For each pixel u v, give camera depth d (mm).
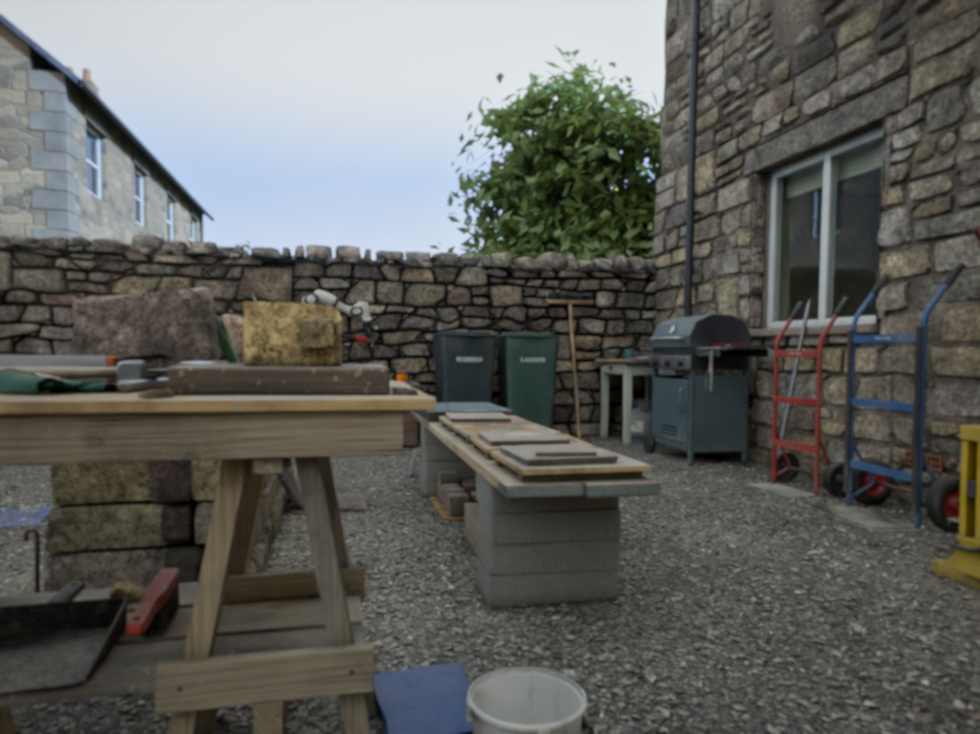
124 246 5911
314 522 1083
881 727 1521
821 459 4495
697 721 1517
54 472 1891
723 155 5610
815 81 4570
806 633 1997
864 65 4177
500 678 1336
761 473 4696
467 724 1446
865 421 4105
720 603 2232
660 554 2774
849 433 3666
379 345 6246
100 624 1278
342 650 1080
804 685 1701
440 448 3800
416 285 6304
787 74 4853
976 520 2395
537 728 1141
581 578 2227
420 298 6298
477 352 5776
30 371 1356
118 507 1932
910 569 2638
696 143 6040
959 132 3540
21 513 3374
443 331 5825
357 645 1098
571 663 1783
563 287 6591
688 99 6175
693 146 5898
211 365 1161
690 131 5904
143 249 5770
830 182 4605
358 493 3887
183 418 985
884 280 3661
